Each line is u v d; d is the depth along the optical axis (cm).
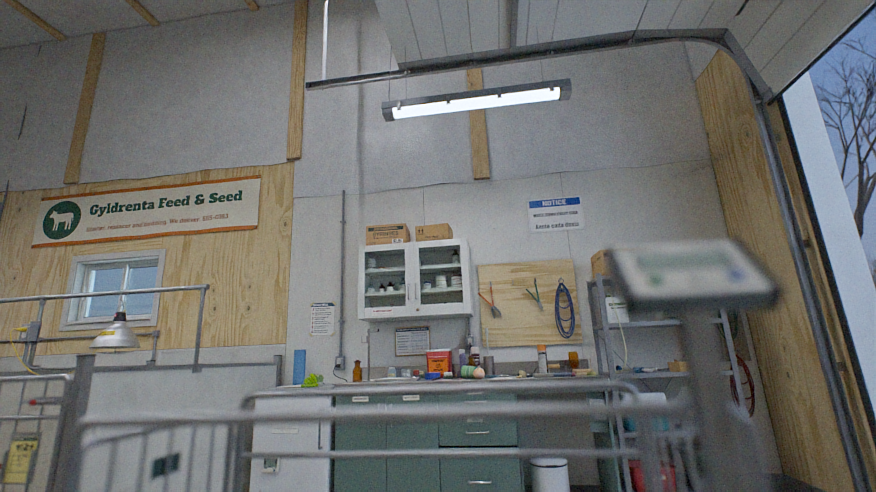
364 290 340.0
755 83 274.2
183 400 252.5
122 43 488.1
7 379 197.4
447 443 273.9
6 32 494.7
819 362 250.7
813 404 258.3
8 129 484.4
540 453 127.1
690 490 275.8
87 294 289.4
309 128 421.2
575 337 332.6
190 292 397.2
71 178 446.7
